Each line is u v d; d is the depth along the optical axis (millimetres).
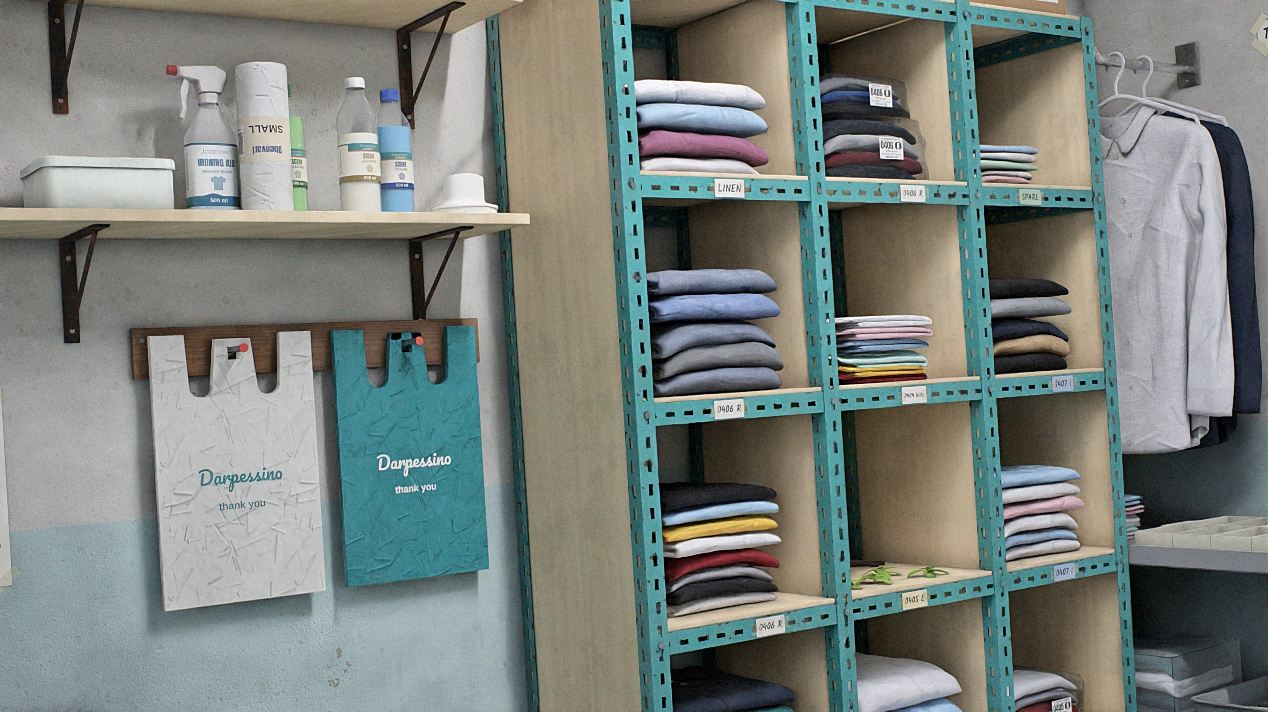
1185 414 3269
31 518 2336
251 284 2552
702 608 2633
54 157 2193
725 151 2686
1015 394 2990
